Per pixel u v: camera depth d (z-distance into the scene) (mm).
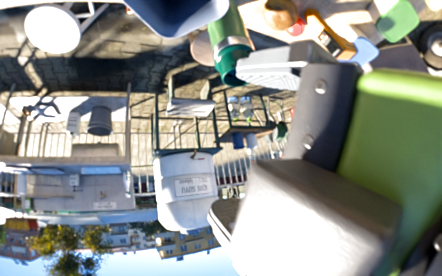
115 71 1498
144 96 2007
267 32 467
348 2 353
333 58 68
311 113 53
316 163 50
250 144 2108
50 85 1375
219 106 2574
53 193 1432
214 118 2092
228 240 96
